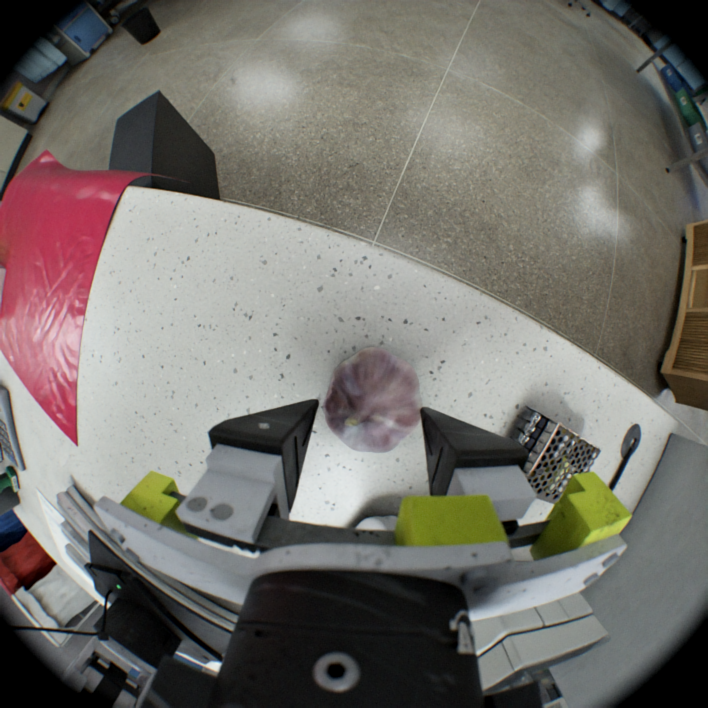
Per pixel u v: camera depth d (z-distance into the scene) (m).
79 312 0.163
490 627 0.118
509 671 0.073
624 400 0.162
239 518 0.054
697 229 0.634
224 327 0.163
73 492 0.173
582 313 0.878
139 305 0.162
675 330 0.775
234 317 0.162
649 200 0.803
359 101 0.821
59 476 0.182
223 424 0.081
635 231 0.830
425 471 0.168
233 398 0.166
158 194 0.155
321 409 0.166
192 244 0.158
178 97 0.811
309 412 0.112
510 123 0.811
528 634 0.098
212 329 0.163
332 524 0.173
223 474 0.068
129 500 0.058
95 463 0.176
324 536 0.056
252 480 0.067
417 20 0.744
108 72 0.752
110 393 0.169
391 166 0.849
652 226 0.819
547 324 0.886
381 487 0.170
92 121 0.805
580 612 0.107
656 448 0.166
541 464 0.137
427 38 0.764
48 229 0.156
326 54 0.791
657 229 0.818
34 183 0.148
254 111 0.828
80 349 0.166
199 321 0.162
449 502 0.052
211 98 0.817
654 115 0.699
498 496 0.058
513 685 0.097
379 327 0.161
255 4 0.722
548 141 0.811
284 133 0.839
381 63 0.794
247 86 0.812
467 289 0.159
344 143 0.842
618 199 0.819
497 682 0.072
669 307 0.855
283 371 0.164
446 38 0.758
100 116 0.804
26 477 0.189
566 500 0.053
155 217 0.157
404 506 0.053
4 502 0.154
